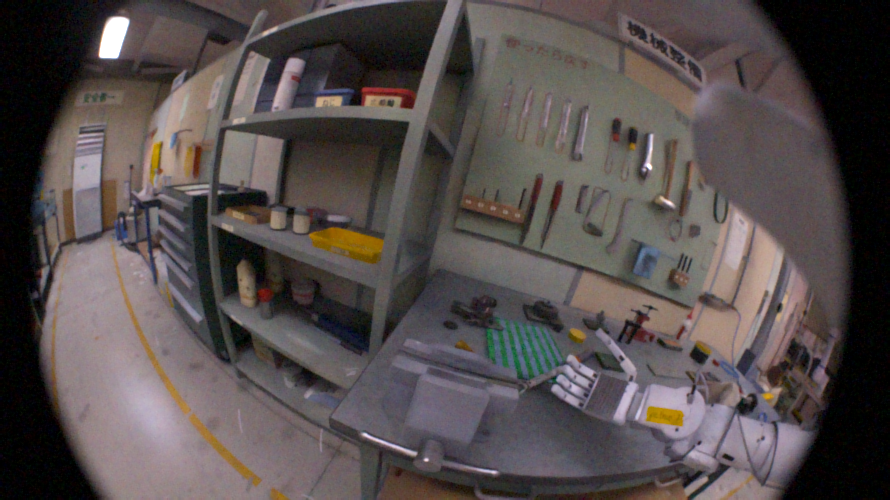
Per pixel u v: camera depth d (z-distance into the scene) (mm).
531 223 821
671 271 718
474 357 270
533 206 792
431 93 400
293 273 1137
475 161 803
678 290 730
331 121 495
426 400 216
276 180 1016
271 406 855
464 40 490
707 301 707
